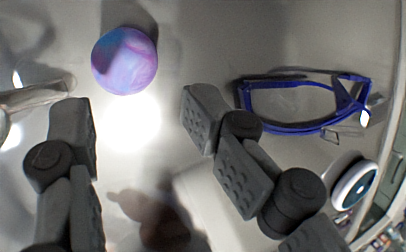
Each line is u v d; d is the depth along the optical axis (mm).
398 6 179
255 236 231
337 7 154
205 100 69
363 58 182
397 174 828
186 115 76
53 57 110
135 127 138
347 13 159
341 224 321
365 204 320
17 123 113
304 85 168
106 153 138
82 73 118
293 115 175
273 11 140
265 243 248
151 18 120
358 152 236
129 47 91
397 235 806
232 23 134
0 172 117
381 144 256
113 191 150
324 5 150
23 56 103
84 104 59
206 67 139
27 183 127
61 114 51
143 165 150
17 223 134
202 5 126
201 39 132
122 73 90
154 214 168
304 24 150
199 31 130
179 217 179
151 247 184
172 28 125
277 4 139
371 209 985
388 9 174
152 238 179
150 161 150
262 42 145
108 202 152
